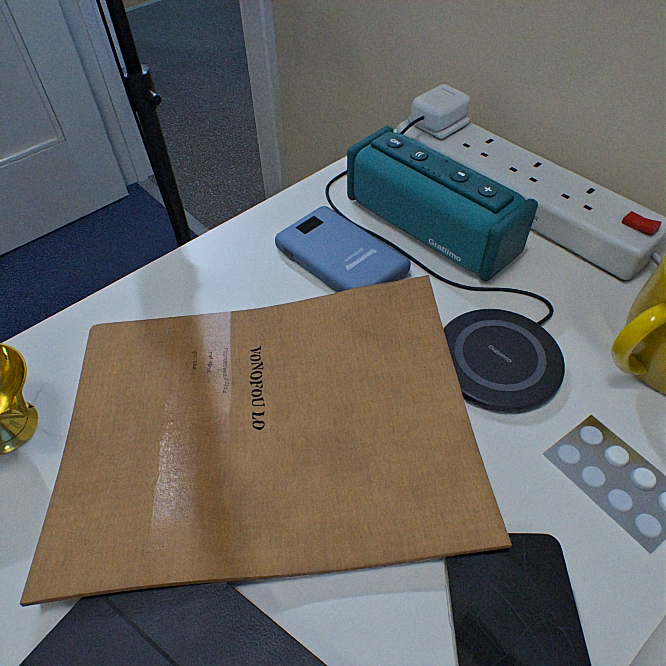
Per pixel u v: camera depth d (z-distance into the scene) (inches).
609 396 16.33
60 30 54.55
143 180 71.87
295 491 14.38
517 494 14.51
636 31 18.47
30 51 53.84
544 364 16.63
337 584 13.20
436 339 16.99
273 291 19.20
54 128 59.51
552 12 20.12
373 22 26.46
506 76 22.78
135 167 70.09
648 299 15.23
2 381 15.47
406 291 17.89
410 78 26.57
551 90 21.67
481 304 18.66
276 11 31.23
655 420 15.81
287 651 11.90
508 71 22.59
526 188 20.25
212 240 20.90
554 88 21.54
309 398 16.24
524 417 15.93
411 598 12.98
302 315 18.04
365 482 14.54
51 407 16.41
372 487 14.44
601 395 16.36
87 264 62.43
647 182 20.80
